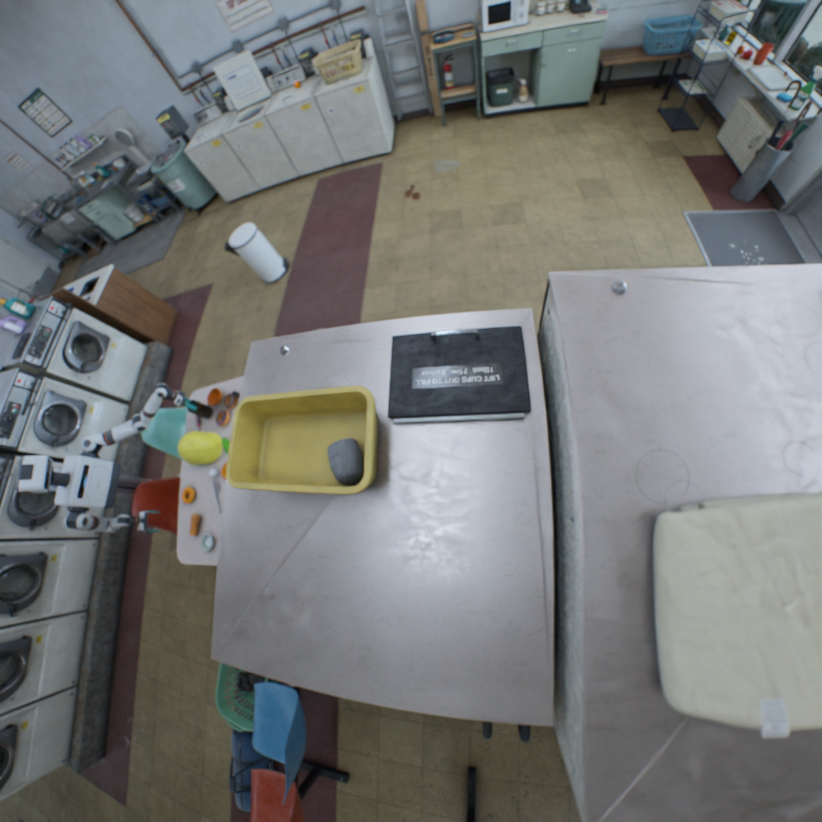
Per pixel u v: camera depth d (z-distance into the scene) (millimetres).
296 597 650
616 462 477
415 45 2784
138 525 1593
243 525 735
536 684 497
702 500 424
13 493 1786
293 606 645
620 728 353
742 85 2180
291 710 1458
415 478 678
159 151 3827
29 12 2159
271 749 1386
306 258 3143
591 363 536
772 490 398
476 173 3018
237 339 3011
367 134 3225
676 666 333
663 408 482
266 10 2484
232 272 3416
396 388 731
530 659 514
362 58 2865
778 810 271
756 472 413
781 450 411
